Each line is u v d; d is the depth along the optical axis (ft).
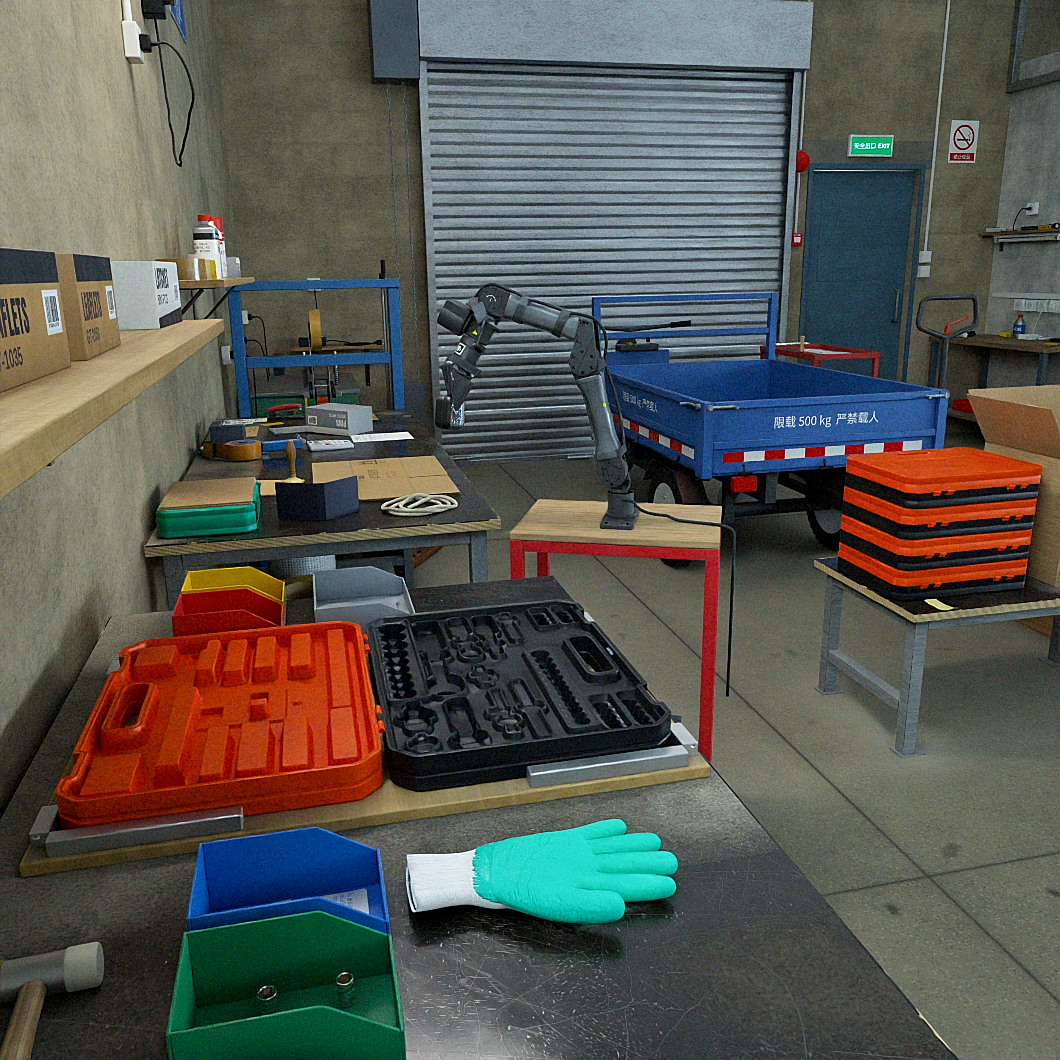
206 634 4.461
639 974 2.529
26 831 3.233
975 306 15.170
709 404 11.911
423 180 20.153
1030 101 22.497
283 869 2.812
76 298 2.587
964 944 6.296
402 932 2.707
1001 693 9.937
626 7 19.838
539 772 3.348
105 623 5.444
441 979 2.525
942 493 8.258
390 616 4.651
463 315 6.874
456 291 21.049
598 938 2.668
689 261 22.128
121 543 6.055
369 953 2.500
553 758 3.427
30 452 1.409
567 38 19.726
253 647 4.495
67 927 2.754
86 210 5.808
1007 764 8.535
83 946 2.515
